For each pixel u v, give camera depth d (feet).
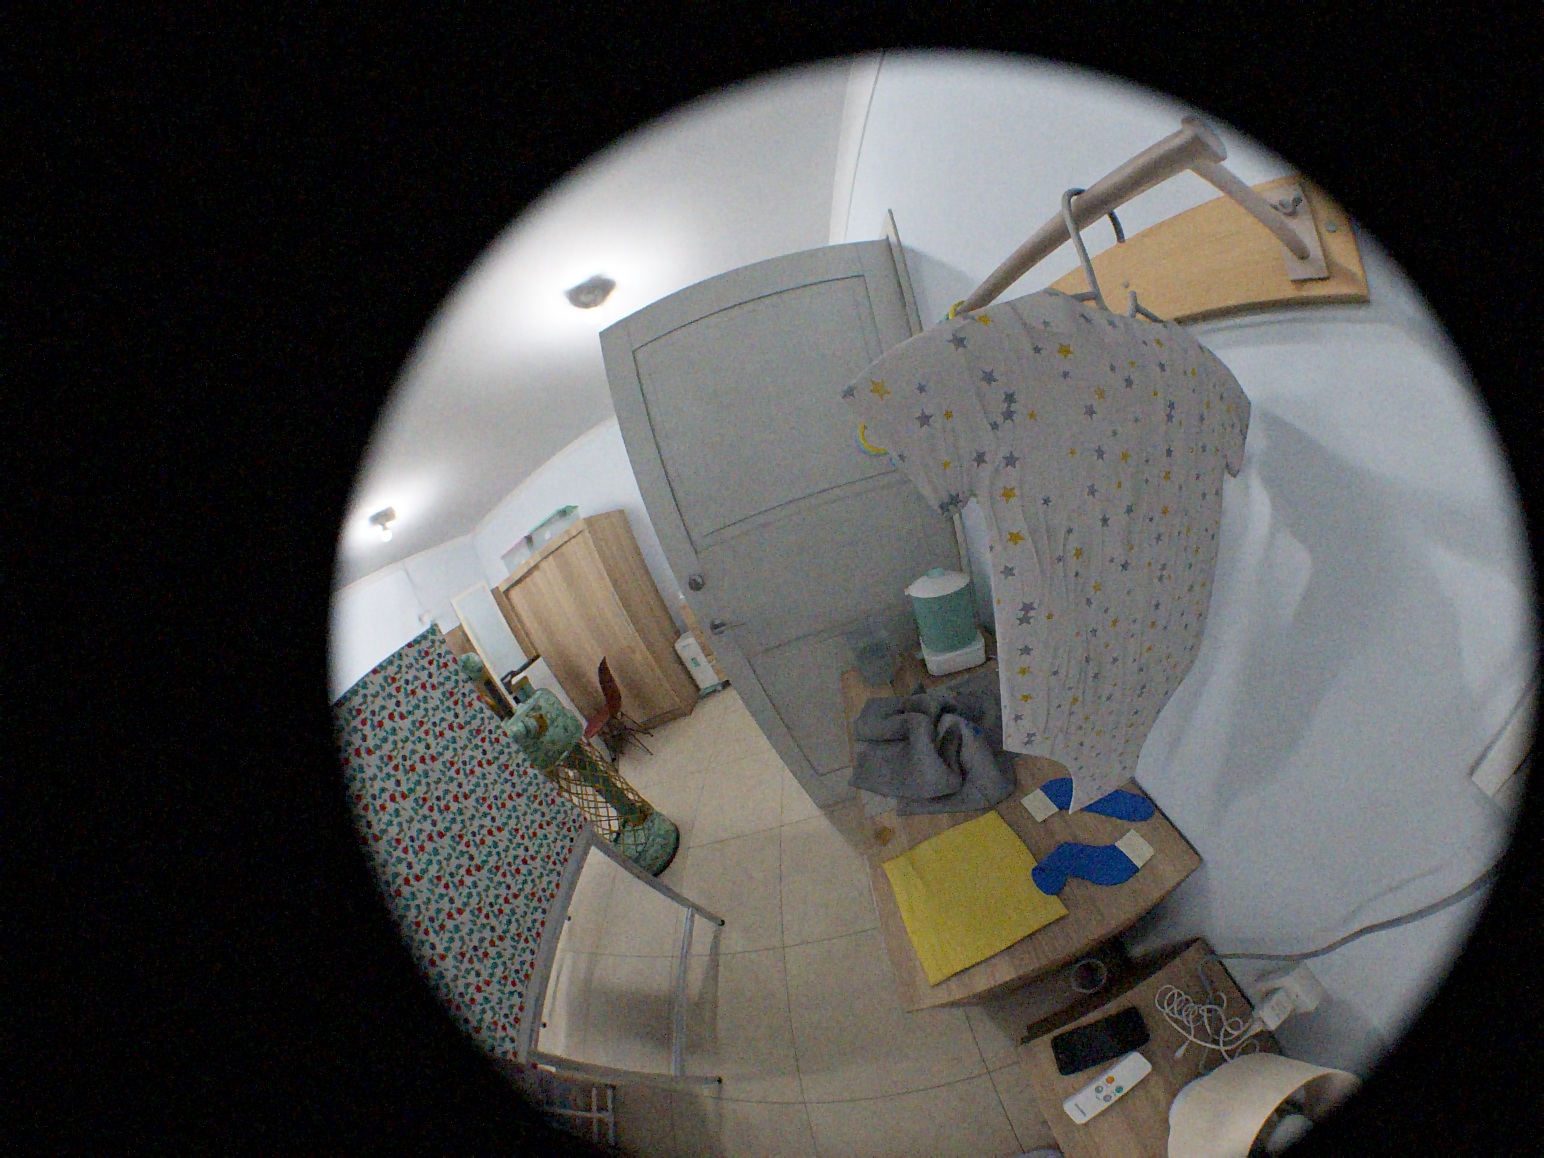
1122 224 0.459
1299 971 0.511
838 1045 2.010
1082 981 2.263
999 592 0.592
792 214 1.897
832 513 3.021
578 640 5.926
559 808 1.731
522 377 1.788
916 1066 1.800
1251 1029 0.473
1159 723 1.447
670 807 5.217
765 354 2.092
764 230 2.031
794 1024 2.193
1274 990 0.562
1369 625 0.426
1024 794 1.871
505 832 1.083
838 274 1.845
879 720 2.399
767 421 2.419
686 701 7.977
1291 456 0.503
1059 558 0.567
